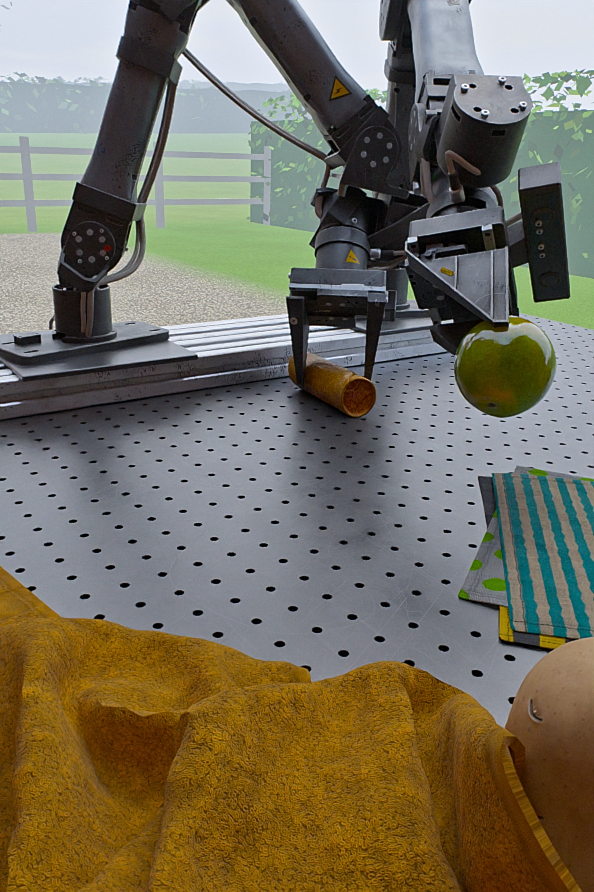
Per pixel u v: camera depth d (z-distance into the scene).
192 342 0.894
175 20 0.715
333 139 0.771
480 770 0.241
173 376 0.834
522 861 0.227
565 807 0.233
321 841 0.257
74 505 0.566
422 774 0.283
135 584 0.466
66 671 0.354
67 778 0.285
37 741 0.290
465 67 0.684
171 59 0.727
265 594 0.460
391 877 0.243
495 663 0.403
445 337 0.624
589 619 0.437
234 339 0.923
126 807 0.301
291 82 0.762
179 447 0.684
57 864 0.252
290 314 0.781
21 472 0.621
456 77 0.581
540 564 0.495
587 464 0.675
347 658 0.403
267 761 0.283
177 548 0.512
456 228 0.565
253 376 0.885
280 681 0.368
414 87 0.876
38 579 0.468
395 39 0.841
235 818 0.259
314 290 0.780
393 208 0.804
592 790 0.229
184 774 0.263
